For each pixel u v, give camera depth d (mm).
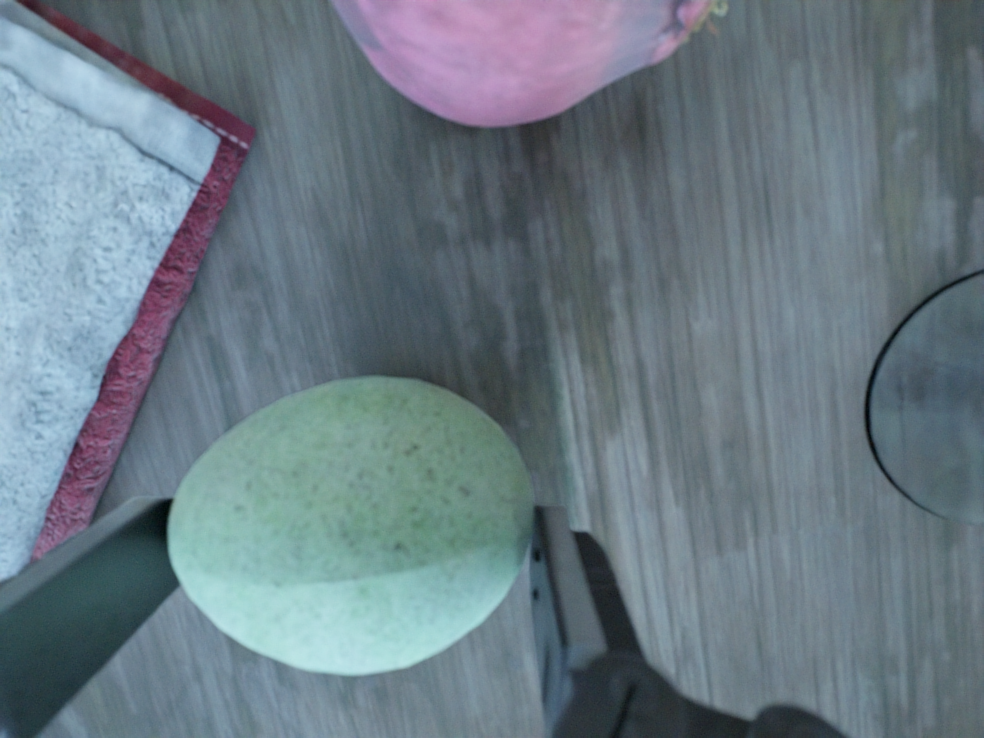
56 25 107
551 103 76
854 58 98
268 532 64
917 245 103
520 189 108
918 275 104
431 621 67
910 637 117
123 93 94
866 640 118
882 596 116
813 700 122
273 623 65
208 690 138
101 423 113
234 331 119
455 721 132
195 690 138
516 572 80
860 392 109
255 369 121
